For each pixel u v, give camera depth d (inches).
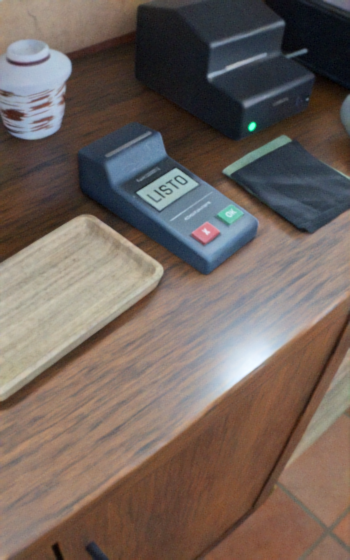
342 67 29.90
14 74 22.64
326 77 31.08
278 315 19.40
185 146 25.72
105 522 18.84
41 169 23.94
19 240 21.00
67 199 22.72
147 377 17.40
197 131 26.63
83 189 22.82
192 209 21.15
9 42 27.58
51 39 29.24
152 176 21.97
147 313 19.09
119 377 17.33
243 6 26.34
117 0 30.53
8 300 18.74
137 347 18.14
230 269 20.71
